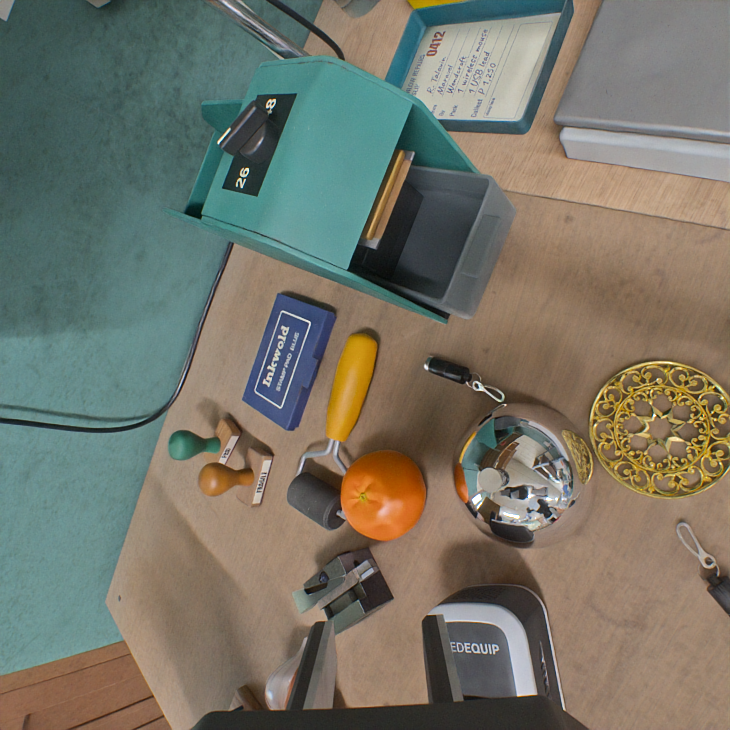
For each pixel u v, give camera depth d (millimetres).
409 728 102
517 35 344
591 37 257
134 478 570
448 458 323
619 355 267
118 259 466
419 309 301
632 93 237
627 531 247
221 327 522
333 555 369
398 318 371
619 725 230
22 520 479
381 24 449
